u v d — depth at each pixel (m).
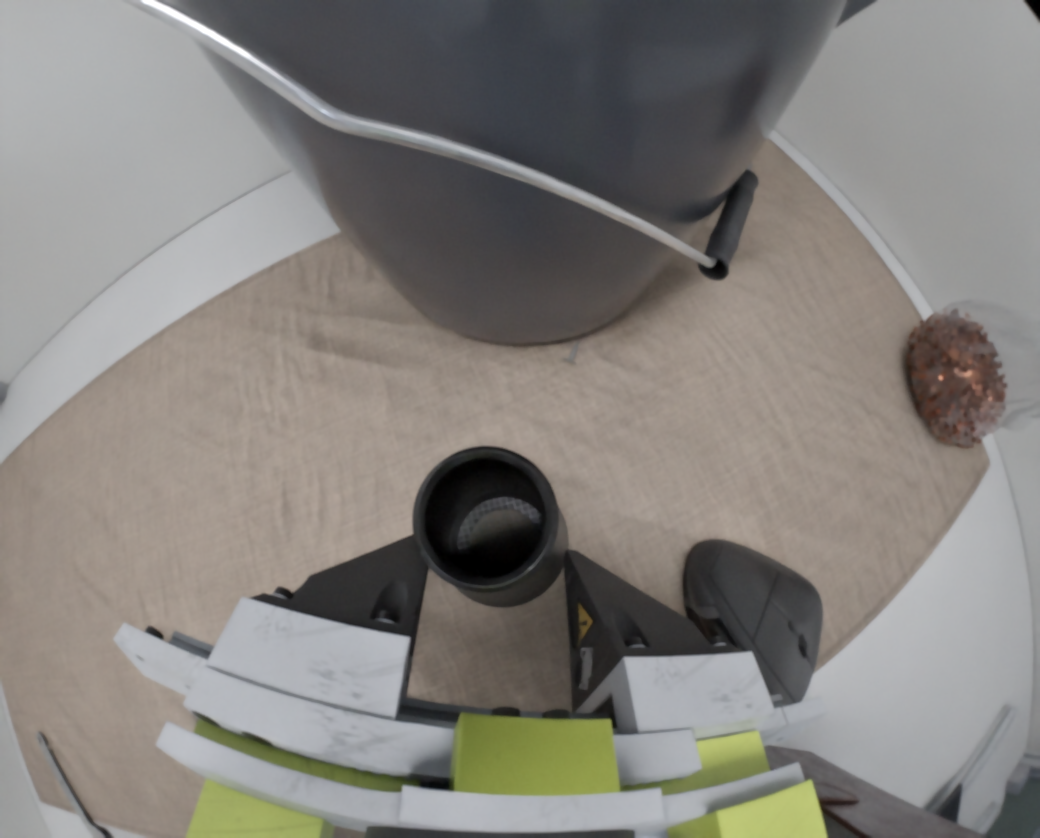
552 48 0.058
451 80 0.069
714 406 0.225
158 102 0.216
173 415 0.272
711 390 0.229
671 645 0.090
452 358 0.255
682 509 0.209
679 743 0.062
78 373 0.315
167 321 0.309
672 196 0.109
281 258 0.309
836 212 0.269
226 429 0.260
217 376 0.277
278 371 0.270
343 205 0.135
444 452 0.236
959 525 0.165
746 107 0.072
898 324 0.224
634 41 0.054
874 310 0.231
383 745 0.059
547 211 0.113
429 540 0.072
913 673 0.141
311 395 0.260
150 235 0.335
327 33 0.057
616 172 0.095
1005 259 0.112
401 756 0.058
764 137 0.095
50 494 0.270
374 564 0.114
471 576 0.072
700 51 0.054
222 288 0.310
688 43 0.052
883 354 0.219
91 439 0.280
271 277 0.302
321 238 0.310
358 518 0.230
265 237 0.323
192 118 0.250
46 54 0.100
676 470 0.217
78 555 0.244
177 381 0.282
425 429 0.242
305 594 0.091
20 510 0.271
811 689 0.161
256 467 0.248
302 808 0.051
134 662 0.073
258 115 0.098
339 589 0.097
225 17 0.052
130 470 0.262
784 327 0.236
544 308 0.184
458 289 0.174
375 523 0.228
